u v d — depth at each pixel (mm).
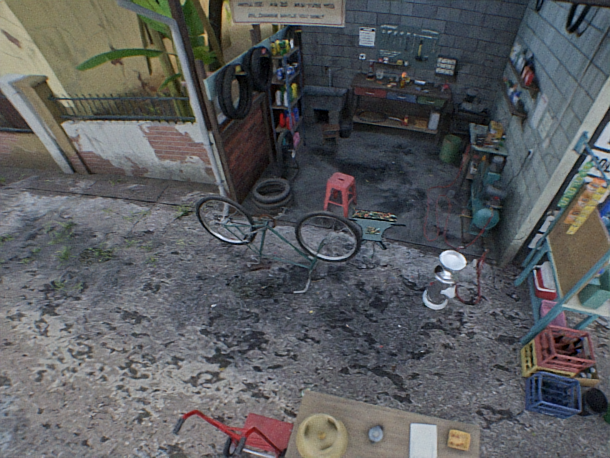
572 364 2470
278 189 4296
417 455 1592
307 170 4595
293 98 4111
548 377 2763
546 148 2673
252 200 3951
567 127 2327
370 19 4187
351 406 1744
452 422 1700
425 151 5014
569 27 2240
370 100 5284
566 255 2435
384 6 4000
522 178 3213
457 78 4628
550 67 2735
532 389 2761
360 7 4072
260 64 3424
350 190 4337
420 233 3888
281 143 3883
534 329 2741
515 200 3338
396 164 4751
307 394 1776
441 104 4536
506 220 3534
